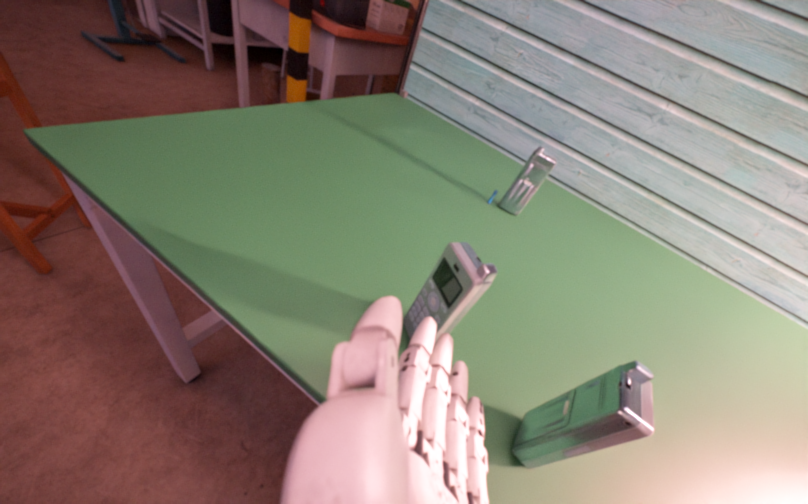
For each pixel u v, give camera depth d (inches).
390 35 54.87
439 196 21.46
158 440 29.06
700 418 14.48
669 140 25.78
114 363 32.16
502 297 15.90
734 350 20.08
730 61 21.94
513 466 9.96
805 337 25.58
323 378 9.91
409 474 3.59
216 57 99.10
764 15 20.22
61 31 77.45
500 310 15.13
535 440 9.17
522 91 29.68
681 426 13.70
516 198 22.28
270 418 33.38
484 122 32.98
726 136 23.90
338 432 2.00
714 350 19.24
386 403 2.33
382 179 20.45
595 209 30.66
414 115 32.50
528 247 20.57
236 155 16.87
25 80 59.43
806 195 23.21
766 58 21.04
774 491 12.86
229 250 12.22
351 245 14.84
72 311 34.26
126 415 29.56
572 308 17.30
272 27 51.45
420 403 5.07
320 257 13.60
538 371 13.17
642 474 11.34
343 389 2.68
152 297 21.84
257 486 29.11
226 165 15.96
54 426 27.39
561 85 27.82
